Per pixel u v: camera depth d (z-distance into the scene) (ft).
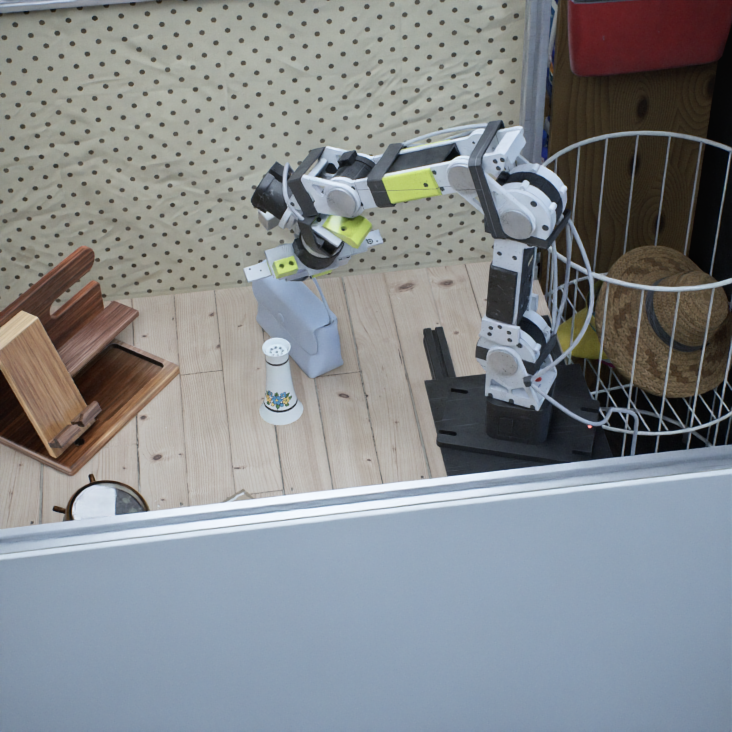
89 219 7.640
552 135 10.031
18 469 7.108
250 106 7.342
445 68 7.356
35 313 7.133
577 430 7.012
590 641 4.942
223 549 4.413
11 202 7.511
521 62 7.394
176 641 4.653
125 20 6.957
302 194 6.555
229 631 4.657
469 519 4.477
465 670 4.951
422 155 6.366
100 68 7.098
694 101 10.026
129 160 7.446
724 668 5.139
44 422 7.028
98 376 7.535
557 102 9.868
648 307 9.428
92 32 6.974
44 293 7.140
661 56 9.341
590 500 4.496
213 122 7.372
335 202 6.501
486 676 4.987
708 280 9.415
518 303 6.505
